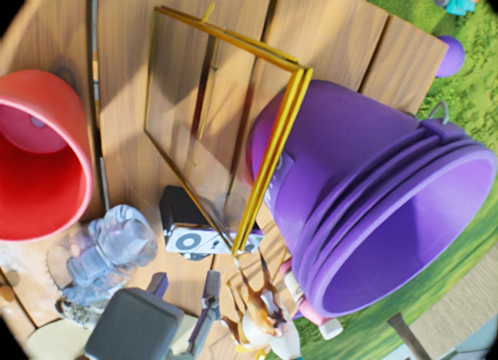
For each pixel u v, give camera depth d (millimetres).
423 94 363
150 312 75
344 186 157
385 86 324
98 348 68
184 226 244
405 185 135
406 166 147
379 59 294
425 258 258
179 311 89
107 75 198
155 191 284
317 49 257
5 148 181
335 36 255
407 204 285
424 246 262
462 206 229
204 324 170
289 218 206
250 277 483
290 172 209
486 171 183
